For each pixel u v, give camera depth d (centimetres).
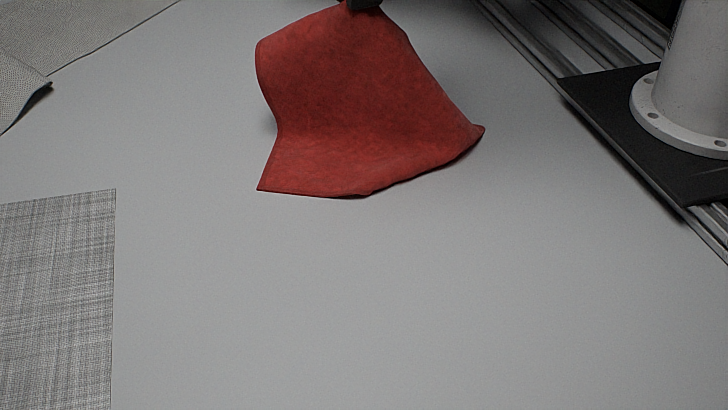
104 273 48.3
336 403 41.0
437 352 43.8
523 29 71.8
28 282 47.6
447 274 48.8
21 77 64.0
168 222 52.4
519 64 70.6
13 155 58.4
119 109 63.7
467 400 41.2
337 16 52.7
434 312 46.2
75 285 47.4
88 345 43.7
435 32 75.5
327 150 59.0
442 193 55.3
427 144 57.6
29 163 57.6
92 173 56.7
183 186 55.6
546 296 47.4
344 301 46.8
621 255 50.4
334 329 45.1
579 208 54.2
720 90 52.8
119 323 45.2
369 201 54.5
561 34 75.5
